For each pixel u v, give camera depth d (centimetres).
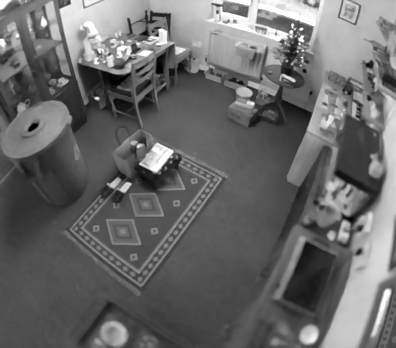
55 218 224.3
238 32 297.7
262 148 283.8
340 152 137.1
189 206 238.3
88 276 194.3
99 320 114.6
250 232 224.8
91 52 257.7
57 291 182.5
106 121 303.8
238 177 259.6
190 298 189.2
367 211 136.9
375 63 159.3
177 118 307.9
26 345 145.2
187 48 328.3
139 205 237.1
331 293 116.4
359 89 236.6
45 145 166.8
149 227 224.6
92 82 316.0
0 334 144.2
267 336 102.4
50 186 202.1
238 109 293.5
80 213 229.2
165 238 219.1
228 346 111.0
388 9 159.8
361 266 104.9
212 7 294.4
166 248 213.7
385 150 141.5
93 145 280.2
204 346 165.0
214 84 353.4
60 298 179.1
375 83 177.5
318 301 111.4
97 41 240.4
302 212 158.5
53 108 192.0
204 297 189.9
